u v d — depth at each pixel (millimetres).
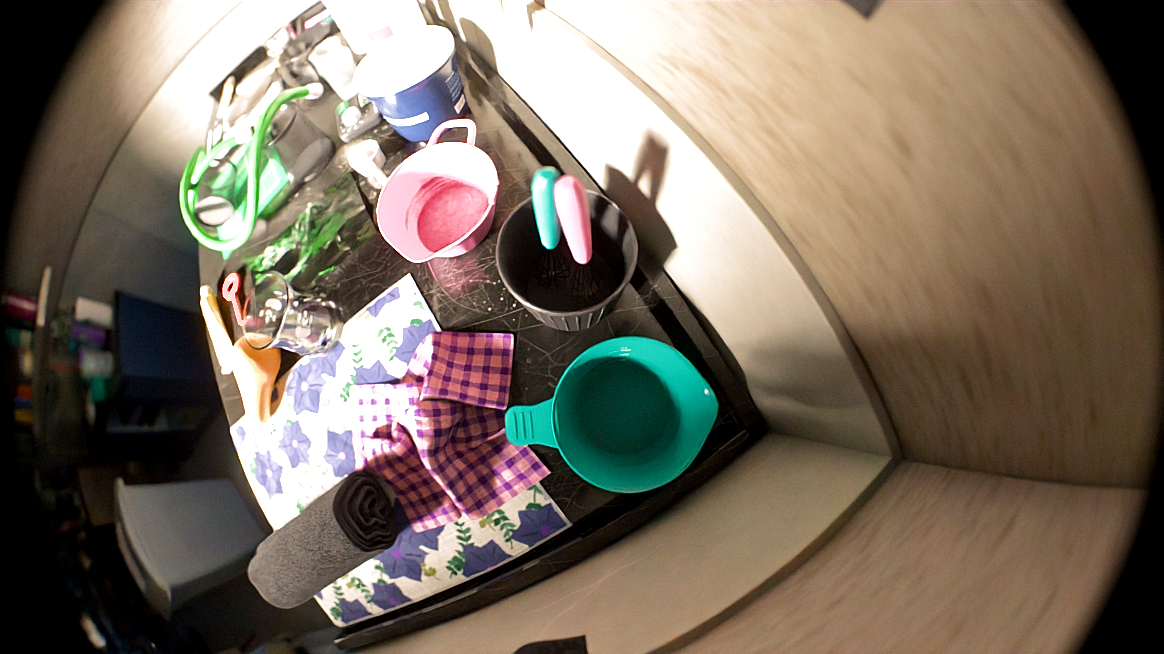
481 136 377
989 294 67
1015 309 57
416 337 340
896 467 146
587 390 329
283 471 316
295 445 321
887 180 90
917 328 109
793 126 115
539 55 245
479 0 246
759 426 299
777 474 228
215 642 895
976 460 90
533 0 196
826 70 82
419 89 287
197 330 942
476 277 350
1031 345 52
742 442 297
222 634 929
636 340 281
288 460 318
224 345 332
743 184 169
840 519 142
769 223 165
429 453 276
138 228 466
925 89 53
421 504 309
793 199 144
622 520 288
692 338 311
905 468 139
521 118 347
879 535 116
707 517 238
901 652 53
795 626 104
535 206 183
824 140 106
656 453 306
